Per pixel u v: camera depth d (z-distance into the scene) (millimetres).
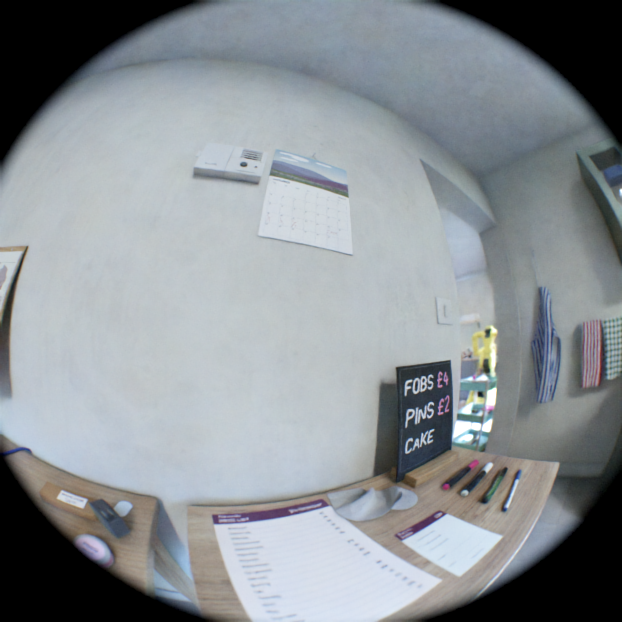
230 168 368
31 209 137
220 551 121
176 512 216
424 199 711
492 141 879
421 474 321
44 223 174
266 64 554
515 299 1137
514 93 348
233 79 446
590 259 553
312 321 421
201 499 253
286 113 507
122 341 266
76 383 202
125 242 285
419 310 562
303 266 433
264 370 367
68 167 190
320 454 377
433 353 564
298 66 591
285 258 419
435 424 414
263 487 313
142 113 288
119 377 251
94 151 228
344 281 469
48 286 189
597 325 486
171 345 306
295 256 429
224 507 237
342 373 430
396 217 597
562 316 785
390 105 855
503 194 1154
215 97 402
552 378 784
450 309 623
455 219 2098
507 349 1159
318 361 413
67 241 216
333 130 579
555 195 715
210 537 147
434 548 115
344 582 80
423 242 634
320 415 394
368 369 458
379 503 269
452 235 2473
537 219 918
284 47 434
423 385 428
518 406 975
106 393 231
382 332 491
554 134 439
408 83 638
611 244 357
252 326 372
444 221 2185
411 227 621
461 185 1018
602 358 439
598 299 512
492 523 116
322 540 176
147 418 259
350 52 470
